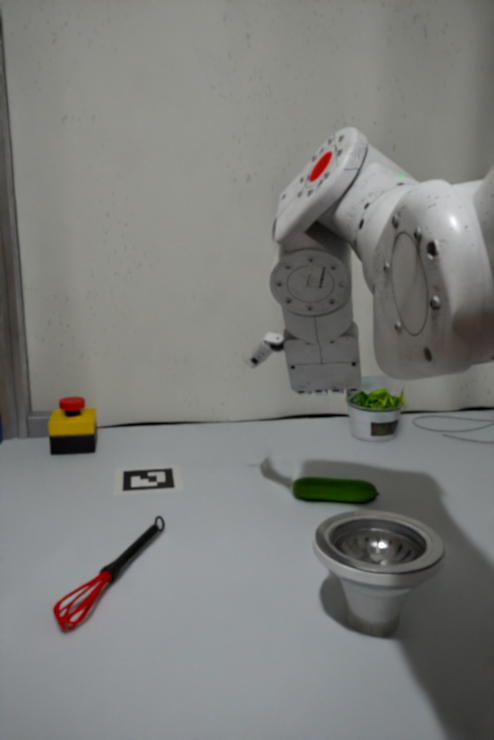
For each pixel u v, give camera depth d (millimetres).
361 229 487
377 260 362
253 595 659
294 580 686
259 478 943
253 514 832
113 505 854
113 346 1138
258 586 674
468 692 529
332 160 547
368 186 510
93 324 1117
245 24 1045
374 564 559
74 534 778
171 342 1156
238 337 1159
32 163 1056
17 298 1045
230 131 1078
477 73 1122
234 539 769
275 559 726
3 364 1061
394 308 344
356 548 633
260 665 558
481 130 1149
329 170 541
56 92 1028
